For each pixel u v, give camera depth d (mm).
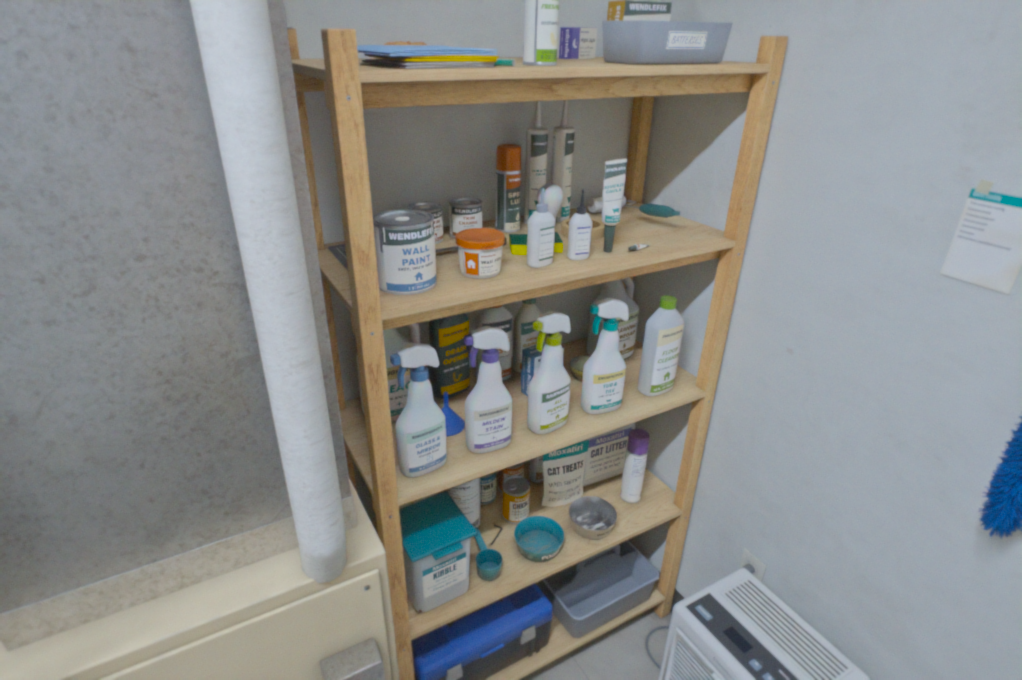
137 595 653
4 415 521
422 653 1503
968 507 1076
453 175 1366
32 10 426
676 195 1531
